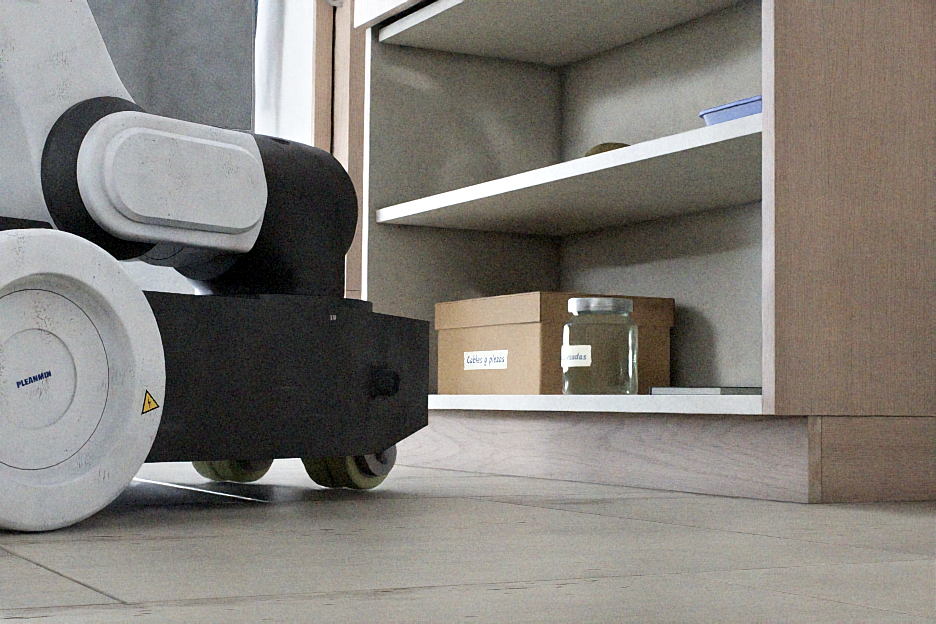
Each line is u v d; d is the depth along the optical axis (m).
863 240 1.405
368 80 2.151
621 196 1.841
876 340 1.407
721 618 0.622
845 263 1.393
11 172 1.288
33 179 1.272
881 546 0.953
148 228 1.305
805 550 0.921
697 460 1.507
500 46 2.173
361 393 1.345
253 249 1.446
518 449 1.818
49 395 1.009
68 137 1.271
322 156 1.544
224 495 1.392
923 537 1.022
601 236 2.188
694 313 1.985
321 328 1.280
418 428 1.482
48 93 1.277
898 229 1.427
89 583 0.717
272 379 1.231
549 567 0.810
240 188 1.379
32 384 0.999
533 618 0.617
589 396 1.612
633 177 1.686
